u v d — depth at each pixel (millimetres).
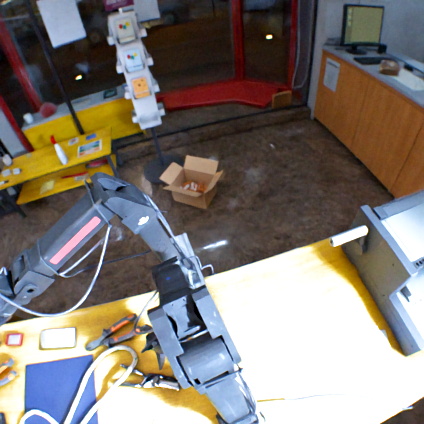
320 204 2105
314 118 2926
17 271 414
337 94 2338
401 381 535
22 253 431
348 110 2259
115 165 2484
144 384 609
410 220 628
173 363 297
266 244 1919
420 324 554
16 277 407
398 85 1609
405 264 545
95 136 2343
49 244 420
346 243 789
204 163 2239
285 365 621
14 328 750
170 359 298
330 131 2659
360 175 2274
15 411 569
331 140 2659
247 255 1878
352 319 674
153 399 598
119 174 2654
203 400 589
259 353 654
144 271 1881
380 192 2111
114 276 1875
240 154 2641
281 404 539
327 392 556
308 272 794
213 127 2812
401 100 1614
